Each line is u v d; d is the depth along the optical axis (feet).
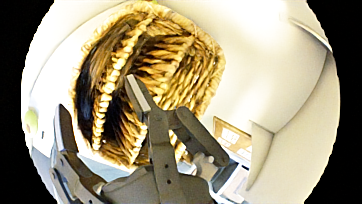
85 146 0.429
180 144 0.660
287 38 0.293
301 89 0.385
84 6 0.199
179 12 0.770
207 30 0.771
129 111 0.746
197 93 0.703
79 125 0.461
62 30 0.191
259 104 0.915
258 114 1.013
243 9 0.402
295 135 0.405
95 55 0.575
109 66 0.537
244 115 1.236
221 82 1.161
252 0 0.290
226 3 0.446
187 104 0.730
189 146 0.247
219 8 0.519
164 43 0.663
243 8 0.395
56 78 0.354
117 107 0.875
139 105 0.203
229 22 0.571
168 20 0.510
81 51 0.320
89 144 0.452
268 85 0.692
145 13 0.476
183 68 0.843
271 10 0.244
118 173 4.263
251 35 0.525
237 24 0.539
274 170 0.457
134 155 0.579
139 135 0.571
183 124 0.217
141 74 0.735
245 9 0.391
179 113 0.225
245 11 0.405
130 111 0.735
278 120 0.784
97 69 0.647
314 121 0.186
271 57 0.512
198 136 0.211
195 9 0.651
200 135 0.214
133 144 0.613
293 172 0.195
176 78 0.844
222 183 2.653
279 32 0.321
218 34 0.732
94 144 0.466
